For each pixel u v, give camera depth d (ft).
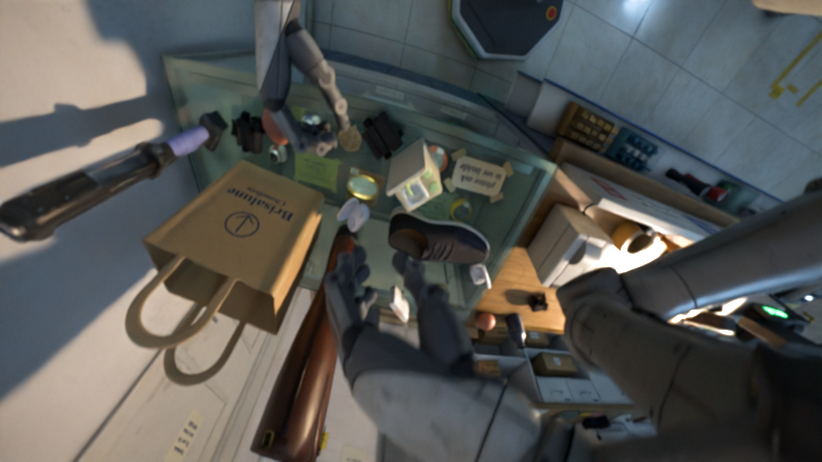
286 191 1.621
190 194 1.878
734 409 0.190
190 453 2.580
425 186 1.354
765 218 0.572
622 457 0.189
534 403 5.326
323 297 1.409
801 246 0.492
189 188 1.855
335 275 0.532
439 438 0.278
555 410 5.383
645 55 3.448
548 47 3.587
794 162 4.175
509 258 2.184
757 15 2.924
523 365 6.528
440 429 0.278
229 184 1.421
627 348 0.425
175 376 0.936
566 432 0.253
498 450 0.247
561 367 6.529
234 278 1.020
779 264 0.520
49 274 0.951
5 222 0.556
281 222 1.403
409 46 3.784
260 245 1.218
